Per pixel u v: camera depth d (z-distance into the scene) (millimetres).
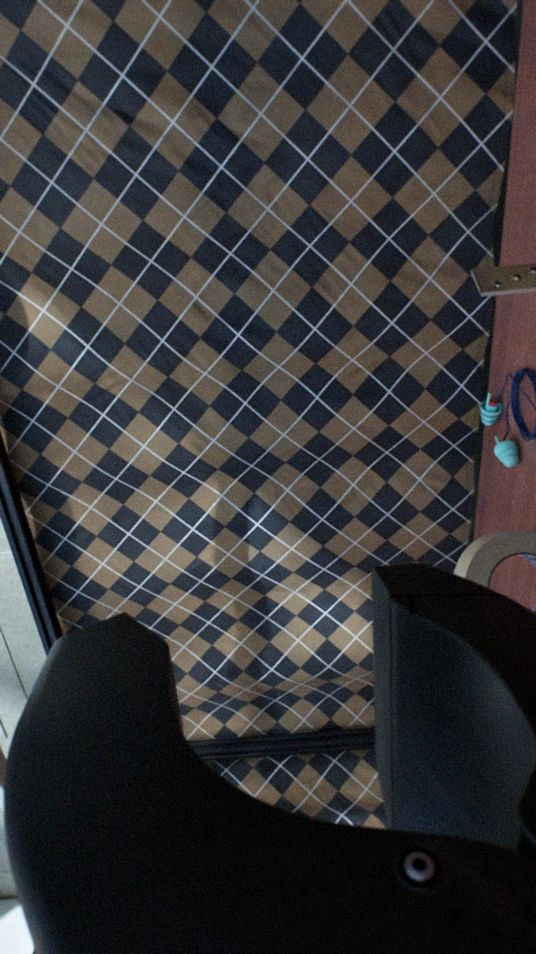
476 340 940
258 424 993
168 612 1187
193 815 75
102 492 1055
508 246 835
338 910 63
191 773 81
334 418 990
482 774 104
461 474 1061
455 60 769
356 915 62
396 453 1043
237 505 1076
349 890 65
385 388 977
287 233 868
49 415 987
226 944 61
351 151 807
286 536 1098
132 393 971
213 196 830
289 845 70
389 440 1022
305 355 938
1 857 2001
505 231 841
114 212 838
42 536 1093
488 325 920
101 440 1003
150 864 69
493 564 708
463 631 106
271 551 1112
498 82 773
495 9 750
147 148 807
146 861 70
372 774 1265
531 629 105
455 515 1086
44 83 781
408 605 120
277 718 1329
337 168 817
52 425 994
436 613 115
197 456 1017
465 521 1095
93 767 84
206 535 1094
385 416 990
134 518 1082
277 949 60
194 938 62
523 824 70
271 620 1208
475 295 897
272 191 829
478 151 811
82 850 72
